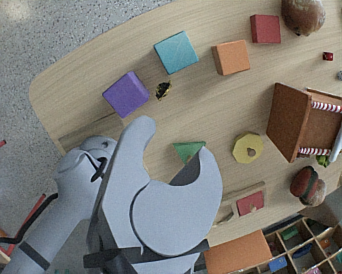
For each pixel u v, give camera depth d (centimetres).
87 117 34.3
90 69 30.3
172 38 24.7
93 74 30.8
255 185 43.0
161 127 35.8
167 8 26.3
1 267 257.6
